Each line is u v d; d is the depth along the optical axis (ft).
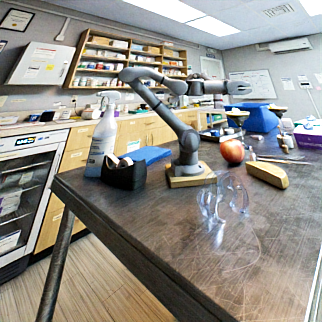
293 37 13.750
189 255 0.939
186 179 1.648
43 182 4.184
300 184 1.614
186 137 1.873
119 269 3.557
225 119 10.429
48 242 3.820
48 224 3.927
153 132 6.662
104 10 8.647
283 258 0.911
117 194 1.515
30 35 6.755
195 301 0.765
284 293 0.755
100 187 1.633
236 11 9.074
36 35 6.896
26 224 3.754
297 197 1.421
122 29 9.902
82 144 4.977
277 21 10.494
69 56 6.649
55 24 7.569
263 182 1.662
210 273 0.844
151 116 6.893
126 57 8.814
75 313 2.860
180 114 7.972
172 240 1.035
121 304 2.968
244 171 1.895
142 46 10.472
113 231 1.165
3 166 3.869
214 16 9.650
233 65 15.961
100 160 1.912
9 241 3.521
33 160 4.223
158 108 2.086
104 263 3.689
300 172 1.846
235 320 0.672
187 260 0.911
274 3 8.291
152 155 2.261
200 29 11.549
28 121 5.440
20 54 6.249
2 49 5.427
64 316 2.824
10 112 5.457
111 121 2.187
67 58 6.569
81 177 1.835
